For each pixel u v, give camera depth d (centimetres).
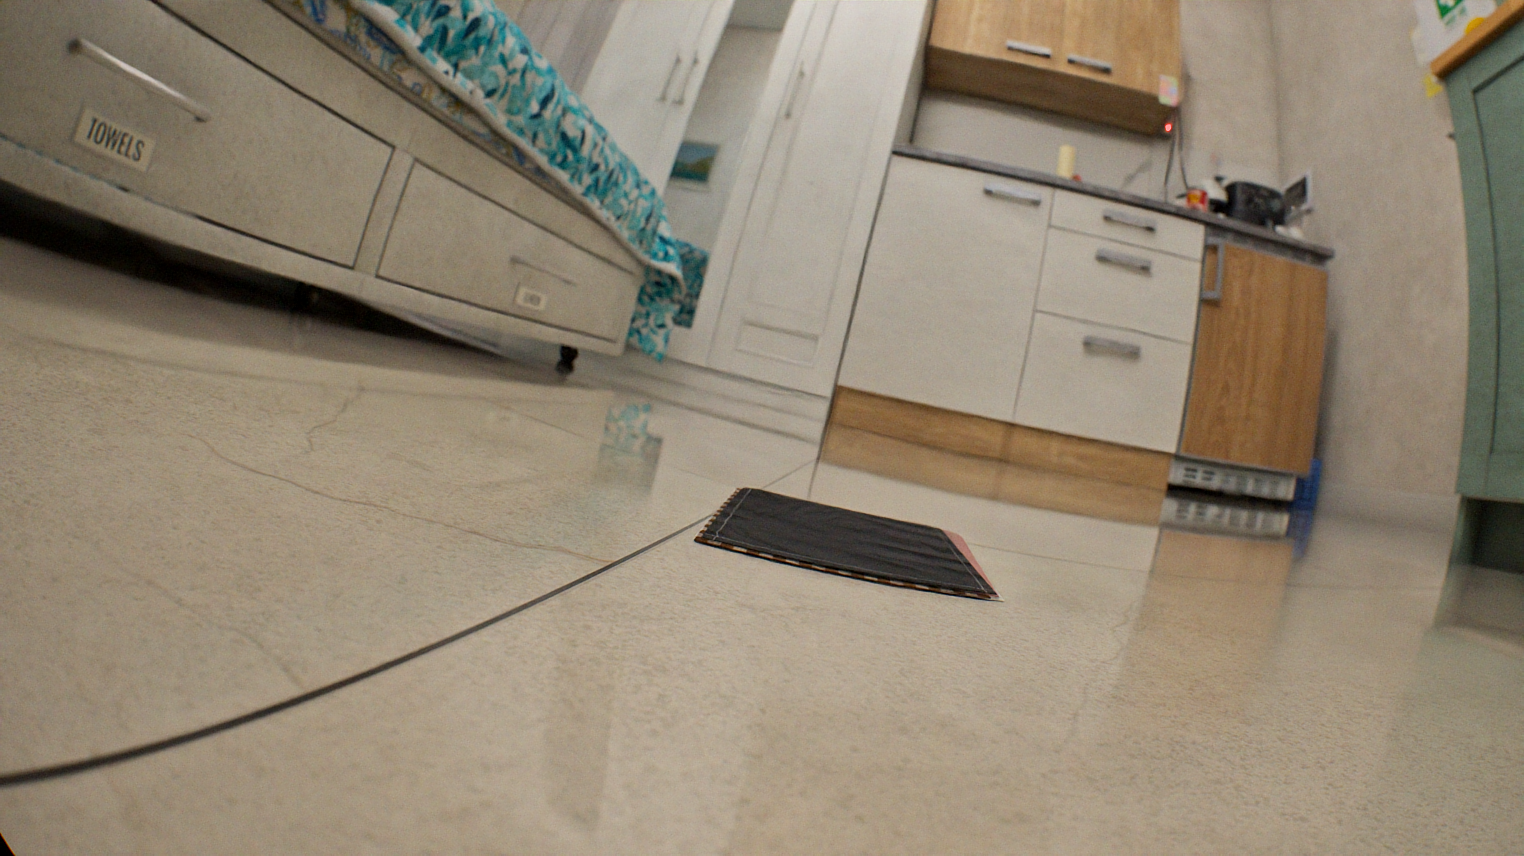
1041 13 208.4
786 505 41.4
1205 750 13.9
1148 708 17.3
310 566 11.4
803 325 168.5
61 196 16.8
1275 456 147.5
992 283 163.9
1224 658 22.7
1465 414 58.1
